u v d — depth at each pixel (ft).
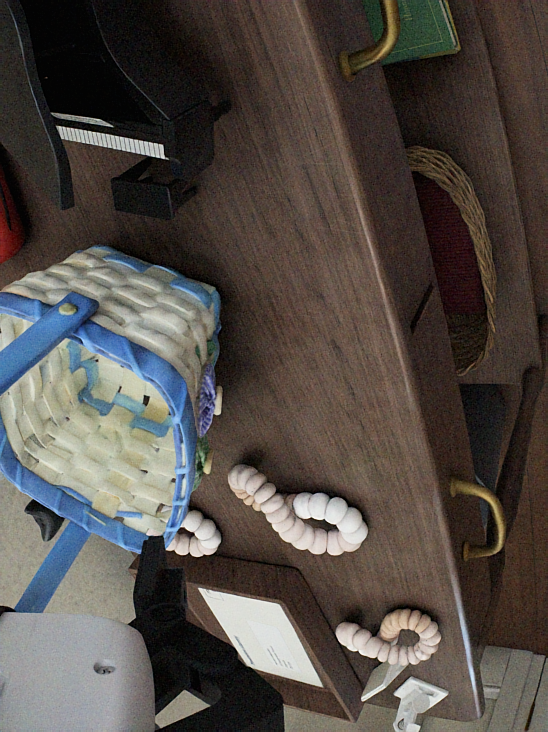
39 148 0.781
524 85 3.133
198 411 1.232
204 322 1.297
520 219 3.052
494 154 2.903
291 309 1.338
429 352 1.661
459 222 3.132
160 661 0.612
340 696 2.187
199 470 1.382
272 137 1.108
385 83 1.467
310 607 2.010
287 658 2.384
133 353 1.088
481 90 2.731
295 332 1.372
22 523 2.110
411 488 1.518
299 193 1.158
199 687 0.586
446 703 2.178
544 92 3.104
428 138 3.002
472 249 3.195
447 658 1.957
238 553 2.064
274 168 1.147
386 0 1.099
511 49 3.036
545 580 5.516
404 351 1.289
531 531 5.205
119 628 0.521
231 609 2.297
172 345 1.159
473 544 2.125
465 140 2.925
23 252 1.597
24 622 0.519
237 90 1.075
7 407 1.436
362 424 1.456
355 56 1.204
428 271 1.701
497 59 3.108
